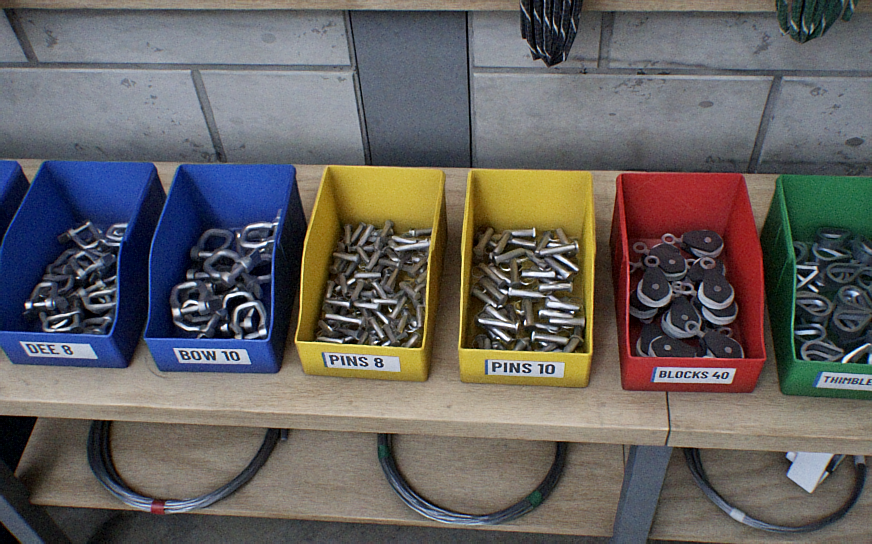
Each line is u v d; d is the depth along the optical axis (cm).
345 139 132.5
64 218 124.6
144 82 127.6
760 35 113.7
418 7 112.0
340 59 121.8
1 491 140.2
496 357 103.5
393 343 108.7
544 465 147.3
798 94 119.9
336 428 108.6
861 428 101.7
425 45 119.1
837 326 104.8
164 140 135.7
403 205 119.9
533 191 116.1
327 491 146.3
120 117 132.9
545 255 115.3
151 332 108.4
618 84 121.1
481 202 118.3
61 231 123.9
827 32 112.6
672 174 111.9
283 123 131.2
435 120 128.6
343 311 113.8
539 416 104.7
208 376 110.6
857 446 102.2
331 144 133.5
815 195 112.7
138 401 108.8
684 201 115.3
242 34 120.0
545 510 142.3
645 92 121.7
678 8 109.2
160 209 120.2
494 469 147.3
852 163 128.2
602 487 144.4
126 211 125.3
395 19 116.4
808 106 121.3
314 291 112.1
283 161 136.9
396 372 107.3
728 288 106.8
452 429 106.6
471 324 113.3
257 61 123.2
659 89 121.2
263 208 122.7
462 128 129.3
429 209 119.9
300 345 105.2
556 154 131.4
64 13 119.8
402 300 112.5
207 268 113.8
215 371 110.5
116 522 177.3
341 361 106.7
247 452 151.6
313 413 106.6
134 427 155.8
